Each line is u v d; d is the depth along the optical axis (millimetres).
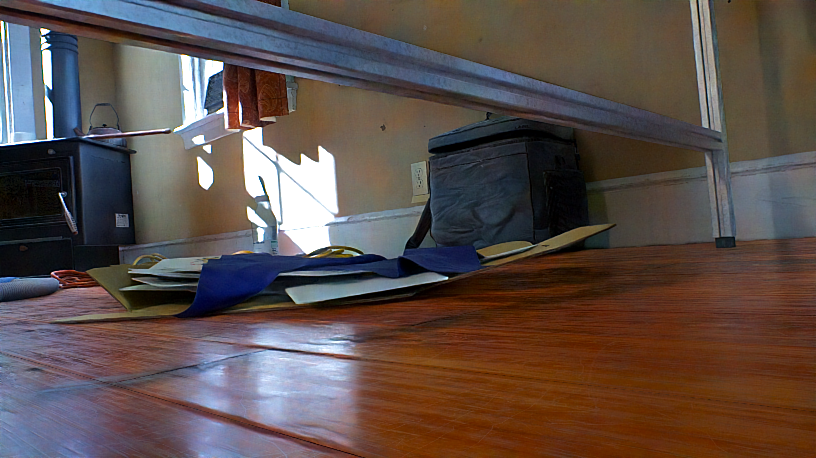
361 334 375
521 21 1760
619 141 1564
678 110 1458
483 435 165
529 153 1435
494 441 159
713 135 1058
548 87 634
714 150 1114
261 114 2448
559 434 161
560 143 1535
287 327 440
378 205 2212
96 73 3865
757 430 152
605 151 1591
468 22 1896
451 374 243
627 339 288
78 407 238
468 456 150
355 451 160
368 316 468
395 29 2122
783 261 684
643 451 144
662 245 1471
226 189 2977
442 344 315
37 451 184
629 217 1529
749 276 544
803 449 137
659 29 1483
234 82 2636
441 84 500
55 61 3131
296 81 2542
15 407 247
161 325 525
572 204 1456
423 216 1734
